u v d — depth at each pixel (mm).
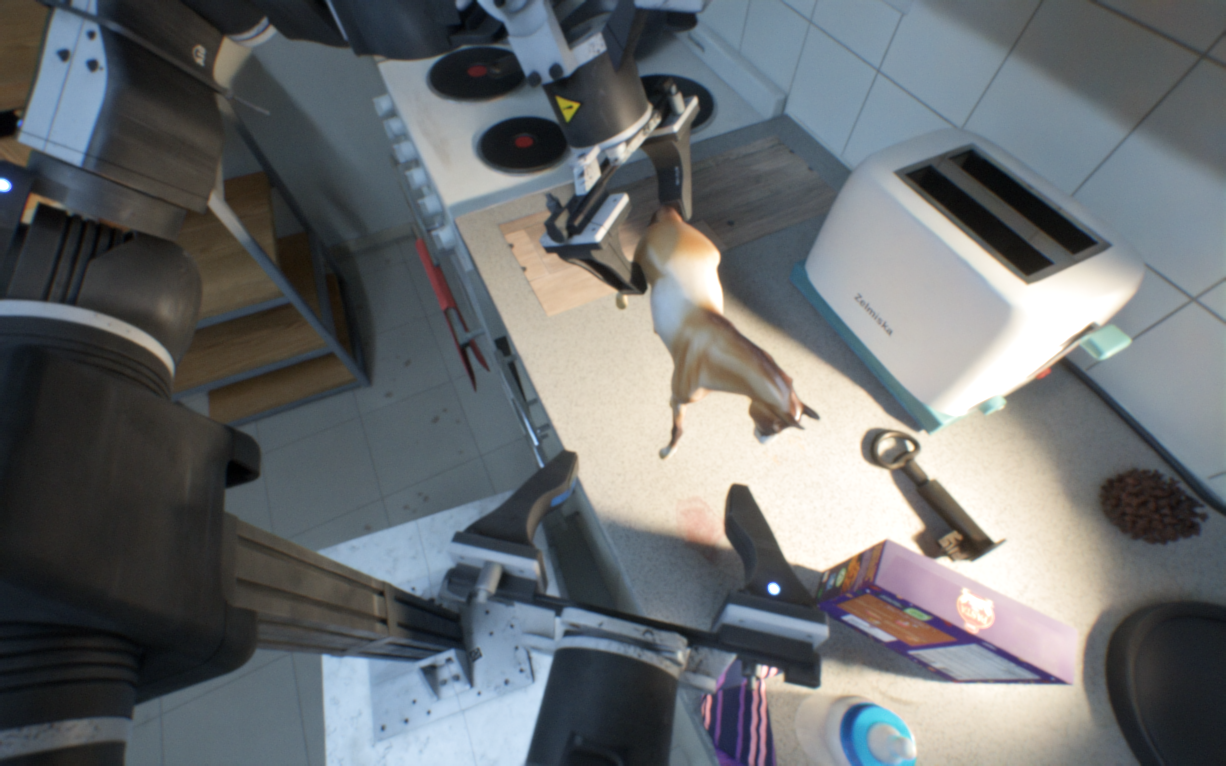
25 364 204
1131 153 480
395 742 773
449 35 285
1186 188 455
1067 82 502
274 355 1393
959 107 603
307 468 1498
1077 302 407
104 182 279
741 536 256
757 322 629
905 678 436
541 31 255
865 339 566
